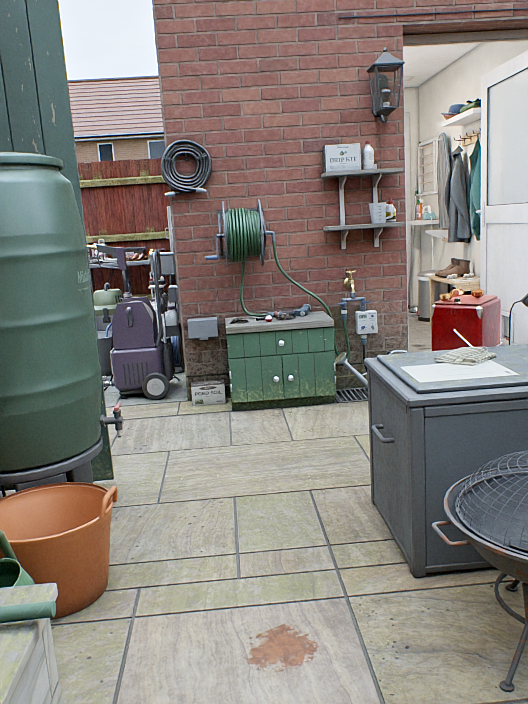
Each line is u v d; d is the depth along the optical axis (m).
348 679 1.502
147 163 7.054
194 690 1.499
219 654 1.618
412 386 1.859
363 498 2.455
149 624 1.760
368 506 2.384
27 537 2.044
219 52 3.618
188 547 2.168
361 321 3.820
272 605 1.810
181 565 2.055
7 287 1.925
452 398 1.787
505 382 1.826
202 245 3.821
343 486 2.576
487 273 5.135
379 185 3.820
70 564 1.778
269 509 2.414
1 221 1.895
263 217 3.735
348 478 2.651
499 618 1.688
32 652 0.824
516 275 4.631
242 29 3.602
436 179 6.449
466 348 2.180
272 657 1.591
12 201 1.909
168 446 3.182
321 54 3.656
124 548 2.189
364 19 3.634
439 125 6.337
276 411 3.649
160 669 1.577
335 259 3.890
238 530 2.265
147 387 4.032
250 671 1.550
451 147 6.063
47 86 2.425
